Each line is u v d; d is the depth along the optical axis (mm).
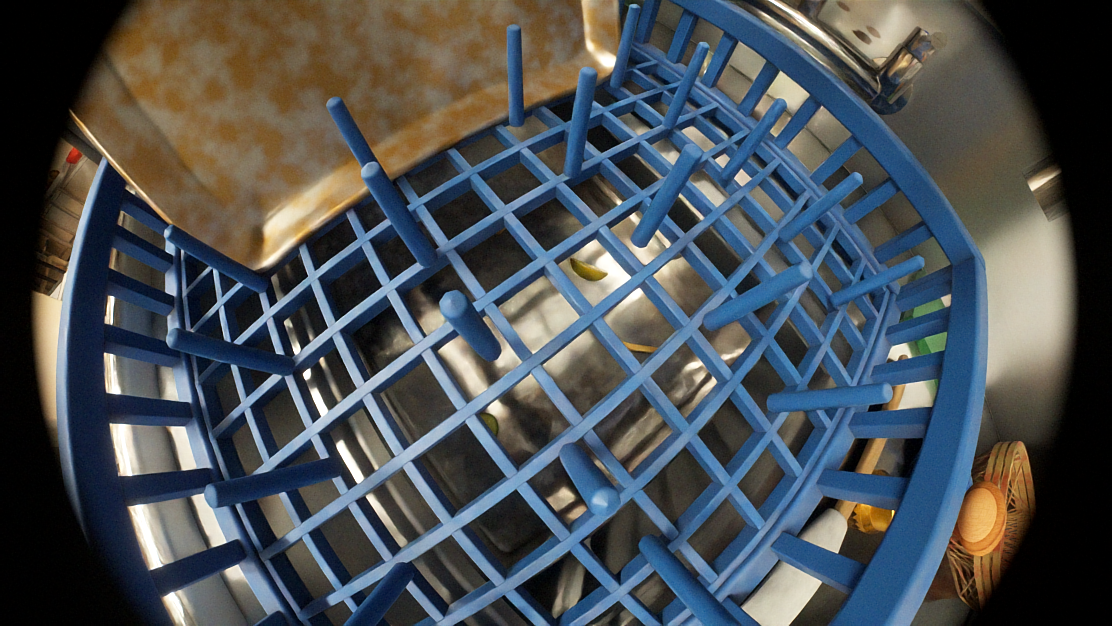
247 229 129
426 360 132
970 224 144
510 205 162
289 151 125
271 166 122
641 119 297
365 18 107
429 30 132
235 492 54
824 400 99
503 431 335
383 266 147
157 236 159
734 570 106
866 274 181
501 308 383
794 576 109
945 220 108
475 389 348
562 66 197
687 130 260
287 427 181
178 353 110
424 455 311
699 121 208
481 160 403
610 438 340
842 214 185
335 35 103
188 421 99
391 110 151
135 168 59
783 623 100
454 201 431
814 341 155
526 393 351
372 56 123
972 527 52
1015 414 127
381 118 150
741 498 119
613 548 231
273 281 158
